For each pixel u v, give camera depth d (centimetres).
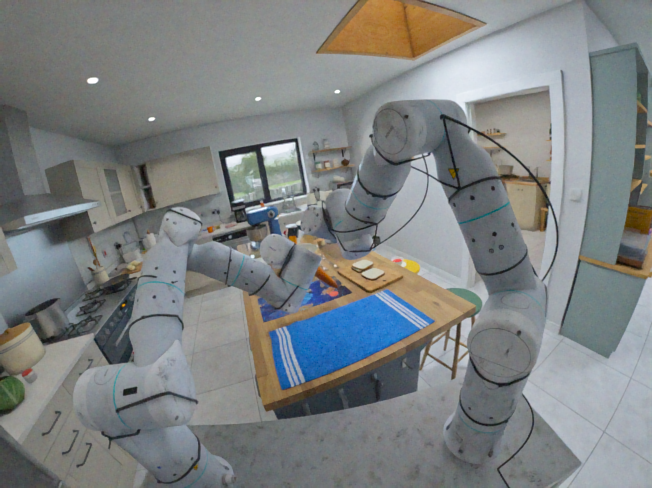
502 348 30.8
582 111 108.5
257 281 69.8
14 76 73.0
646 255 109.0
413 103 34.7
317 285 140.9
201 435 57.9
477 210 36.2
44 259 137.0
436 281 288.7
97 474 73.6
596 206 118.2
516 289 36.3
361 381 83.7
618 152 96.4
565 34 97.5
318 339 95.8
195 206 368.2
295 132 397.1
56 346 102.0
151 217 345.0
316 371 79.5
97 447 82.8
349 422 59.3
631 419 77.1
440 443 47.8
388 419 58.0
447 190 40.0
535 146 362.9
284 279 76.5
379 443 51.7
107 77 121.3
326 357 85.4
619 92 84.6
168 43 112.7
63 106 128.5
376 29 182.4
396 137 36.6
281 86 251.1
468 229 38.8
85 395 26.9
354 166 438.0
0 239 79.3
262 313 120.6
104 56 98.7
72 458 65.1
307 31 139.9
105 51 94.9
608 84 88.5
